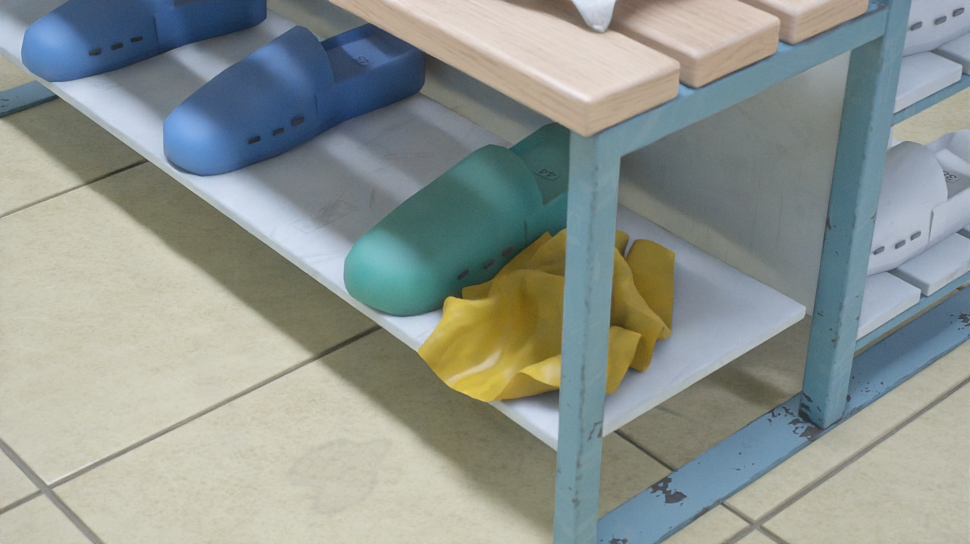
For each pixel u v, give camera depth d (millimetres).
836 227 1342
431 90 1736
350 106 1637
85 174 1816
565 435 1198
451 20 1127
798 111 1349
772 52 1144
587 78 1055
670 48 1104
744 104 1393
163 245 1696
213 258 1676
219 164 1548
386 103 1670
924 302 1474
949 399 1490
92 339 1558
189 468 1403
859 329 1411
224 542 1328
